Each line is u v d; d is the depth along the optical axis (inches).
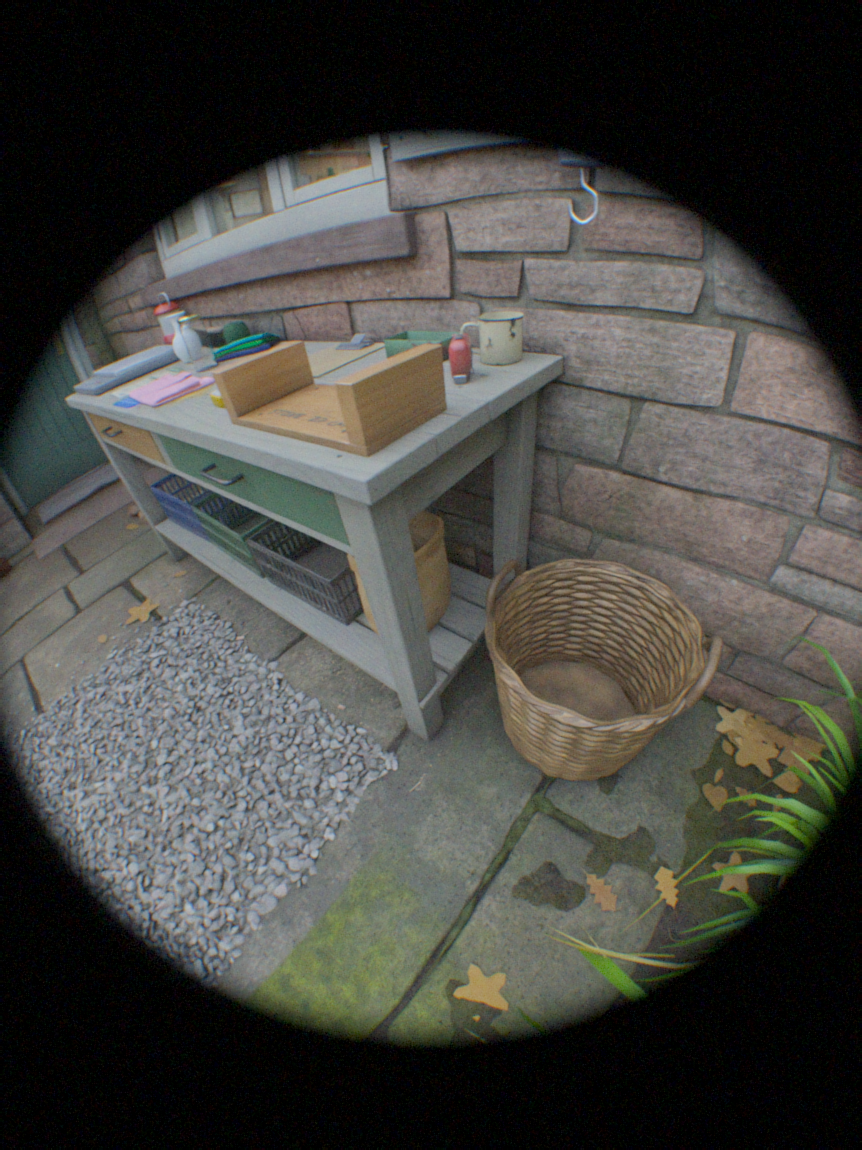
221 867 33.02
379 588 25.58
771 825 30.20
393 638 29.21
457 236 27.51
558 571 36.73
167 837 35.35
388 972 26.70
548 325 28.17
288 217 37.63
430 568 35.45
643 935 26.41
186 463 34.33
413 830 34.47
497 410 24.03
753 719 37.26
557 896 29.28
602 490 34.00
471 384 25.46
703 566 32.75
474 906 29.77
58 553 76.82
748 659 34.50
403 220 27.76
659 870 29.40
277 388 25.84
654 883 29.03
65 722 45.82
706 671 24.64
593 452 32.52
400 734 41.62
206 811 37.32
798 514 25.28
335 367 32.12
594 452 32.47
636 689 38.95
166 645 53.99
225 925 29.78
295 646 51.53
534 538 42.84
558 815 33.98
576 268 24.45
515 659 41.51
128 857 33.85
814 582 27.05
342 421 21.54
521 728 33.16
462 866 31.92
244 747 42.20
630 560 36.64
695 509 30.04
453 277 30.35
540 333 28.94
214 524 49.25
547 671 44.20
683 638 30.77
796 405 21.40
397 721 42.42
